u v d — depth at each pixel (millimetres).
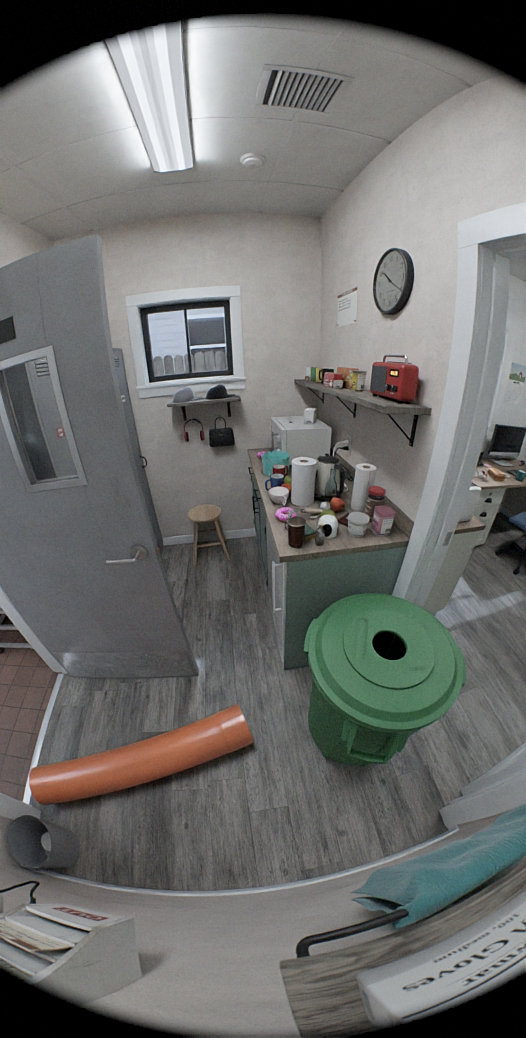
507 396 2393
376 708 746
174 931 249
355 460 1704
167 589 1173
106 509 938
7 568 1015
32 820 666
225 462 2400
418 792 969
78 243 491
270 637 1826
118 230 1305
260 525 2196
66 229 1125
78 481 865
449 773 1013
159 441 2210
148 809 945
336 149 684
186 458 2326
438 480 966
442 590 1682
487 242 480
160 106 324
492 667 1476
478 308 623
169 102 311
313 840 849
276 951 170
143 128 432
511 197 322
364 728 782
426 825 826
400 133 478
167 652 1416
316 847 821
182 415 2131
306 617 1365
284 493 1537
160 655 1426
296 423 1990
